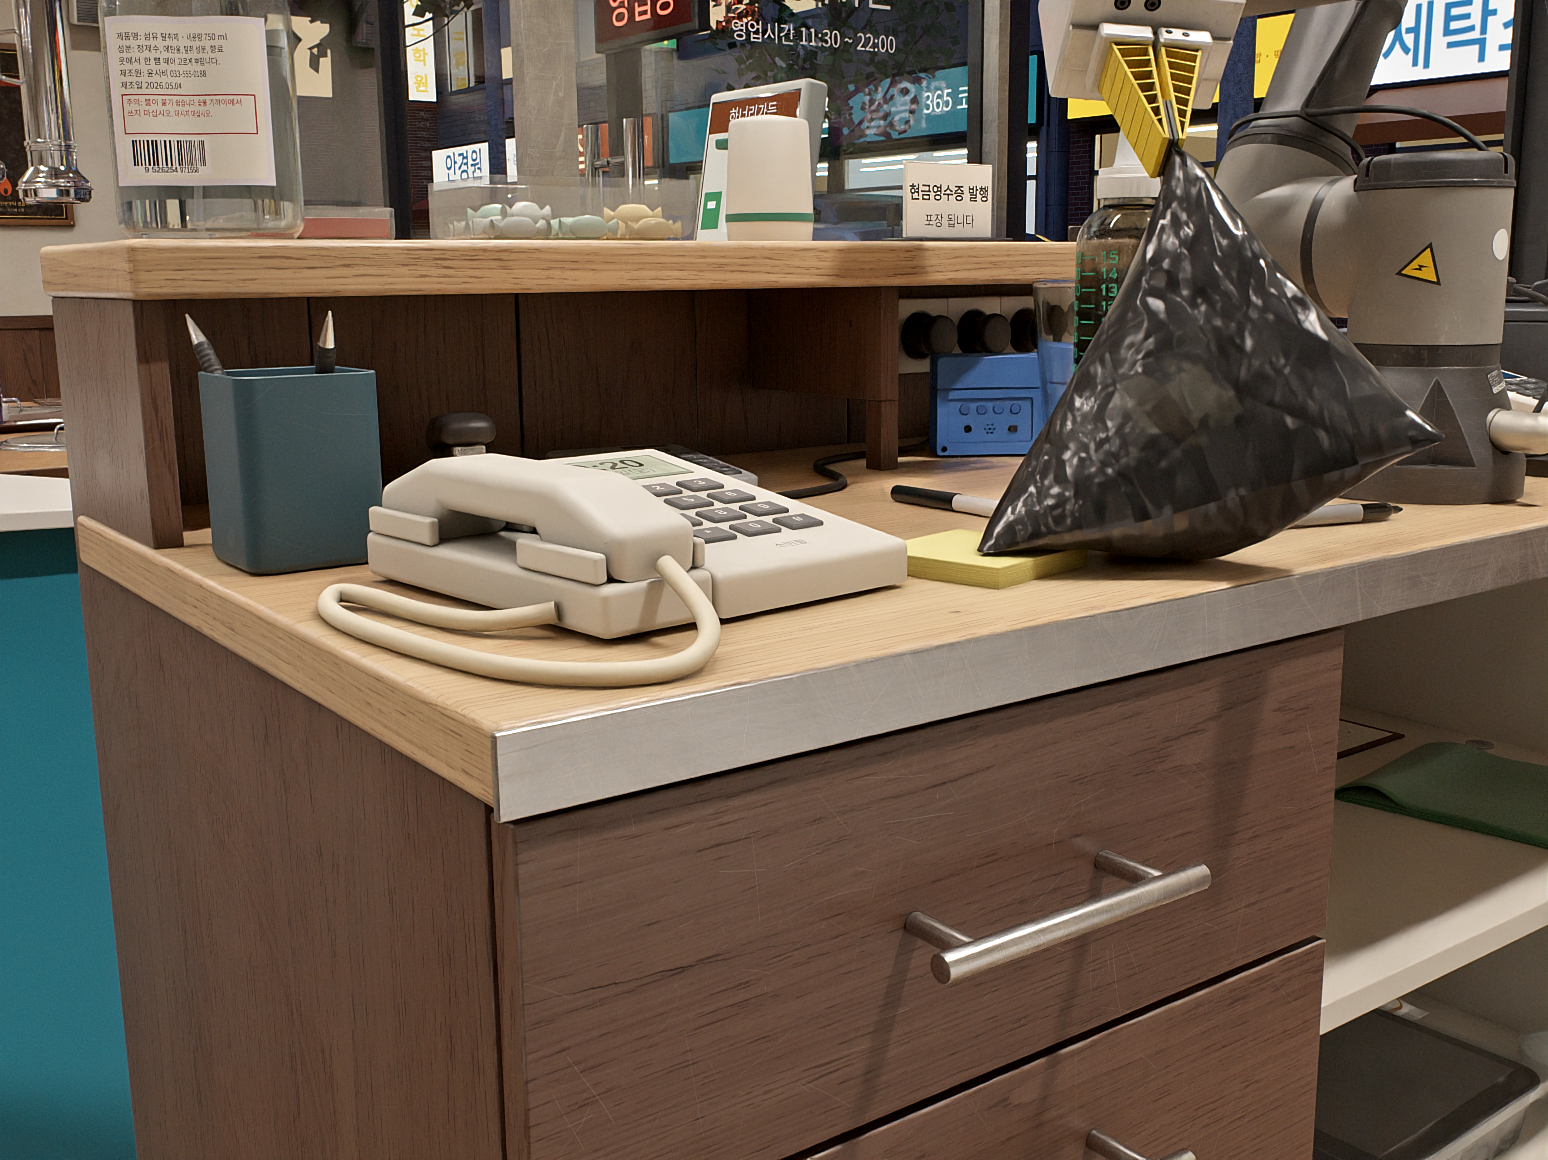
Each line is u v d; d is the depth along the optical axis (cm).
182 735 82.1
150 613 84.3
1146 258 72.1
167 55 80.0
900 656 59.1
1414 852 110.9
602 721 51.6
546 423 112.6
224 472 75.4
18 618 150.3
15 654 150.4
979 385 117.4
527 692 53.5
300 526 74.9
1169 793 70.7
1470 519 87.5
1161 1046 73.3
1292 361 69.3
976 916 64.4
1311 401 68.9
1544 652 132.3
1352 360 69.2
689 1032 56.3
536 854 51.3
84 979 160.7
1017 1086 67.5
